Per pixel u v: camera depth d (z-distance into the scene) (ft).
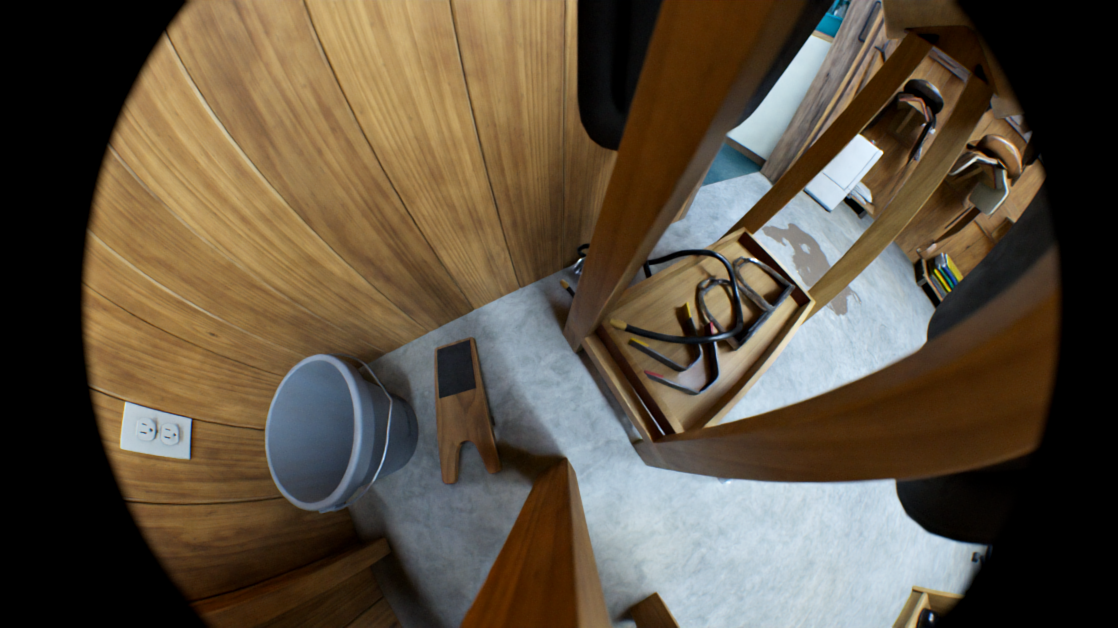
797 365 1.741
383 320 1.404
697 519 1.174
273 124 0.351
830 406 0.221
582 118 0.557
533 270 1.951
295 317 0.916
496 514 1.196
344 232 0.827
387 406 1.157
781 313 1.360
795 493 1.174
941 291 2.027
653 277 1.313
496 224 1.357
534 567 0.304
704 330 1.284
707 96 0.206
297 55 0.261
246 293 0.619
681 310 1.348
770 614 0.659
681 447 0.737
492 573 0.320
